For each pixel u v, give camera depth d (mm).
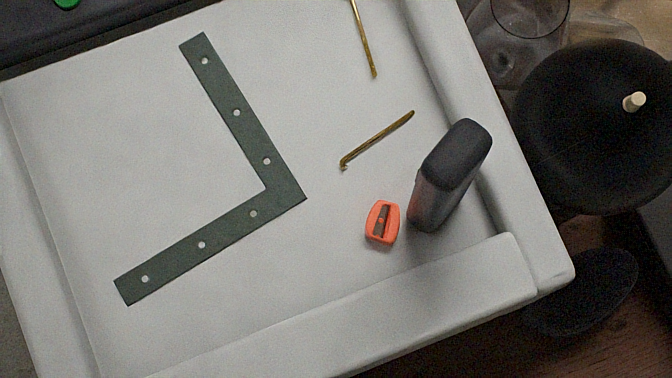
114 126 741
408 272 692
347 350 681
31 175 736
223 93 742
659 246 861
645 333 909
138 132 741
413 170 733
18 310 690
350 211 728
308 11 756
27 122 743
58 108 744
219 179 734
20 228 698
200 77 745
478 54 722
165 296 719
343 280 720
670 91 692
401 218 727
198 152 737
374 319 685
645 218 865
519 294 687
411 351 860
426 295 687
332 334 683
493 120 708
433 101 742
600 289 878
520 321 912
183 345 713
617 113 679
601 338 909
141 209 730
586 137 684
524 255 693
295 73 747
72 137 740
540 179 720
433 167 565
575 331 877
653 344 907
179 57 750
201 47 749
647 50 712
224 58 750
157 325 715
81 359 685
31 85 748
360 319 685
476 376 904
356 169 734
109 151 738
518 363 905
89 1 727
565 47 730
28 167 737
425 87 744
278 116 742
